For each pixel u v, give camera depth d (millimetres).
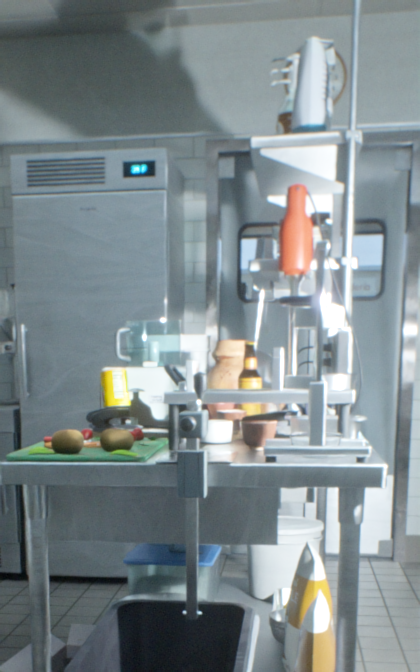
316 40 2454
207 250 4756
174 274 4391
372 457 1806
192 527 1735
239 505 1907
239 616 1799
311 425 1718
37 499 1847
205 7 4303
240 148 4625
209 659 1832
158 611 1832
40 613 1903
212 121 4627
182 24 4520
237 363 2546
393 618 3892
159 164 4056
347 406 1915
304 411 2519
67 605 4155
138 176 4080
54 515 1975
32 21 4456
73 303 4242
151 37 4588
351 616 1802
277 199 3253
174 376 1990
